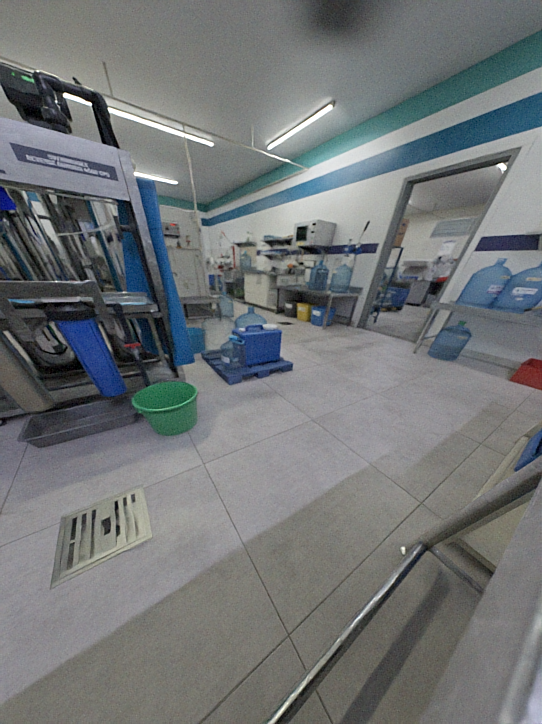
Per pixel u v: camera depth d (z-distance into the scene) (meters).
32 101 0.820
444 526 0.513
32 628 0.488
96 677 0.435
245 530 0.692
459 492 0.853
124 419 1.066
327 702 0.423
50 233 4.892
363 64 1.749
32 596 0.534
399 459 0.991
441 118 1.933
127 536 0.712
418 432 1.169
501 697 0.063
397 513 0.765
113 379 0.989
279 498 0.794
